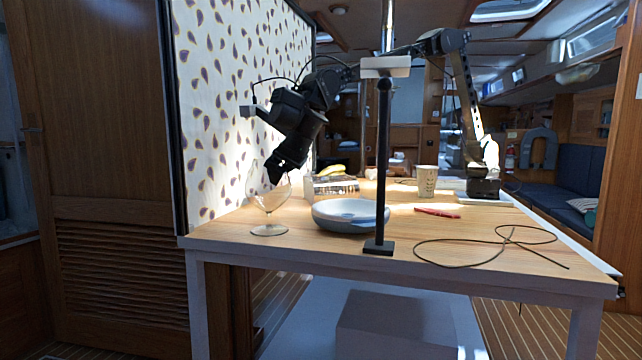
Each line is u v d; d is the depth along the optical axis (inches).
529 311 71.33
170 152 28.16
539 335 63.15
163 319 54.62
